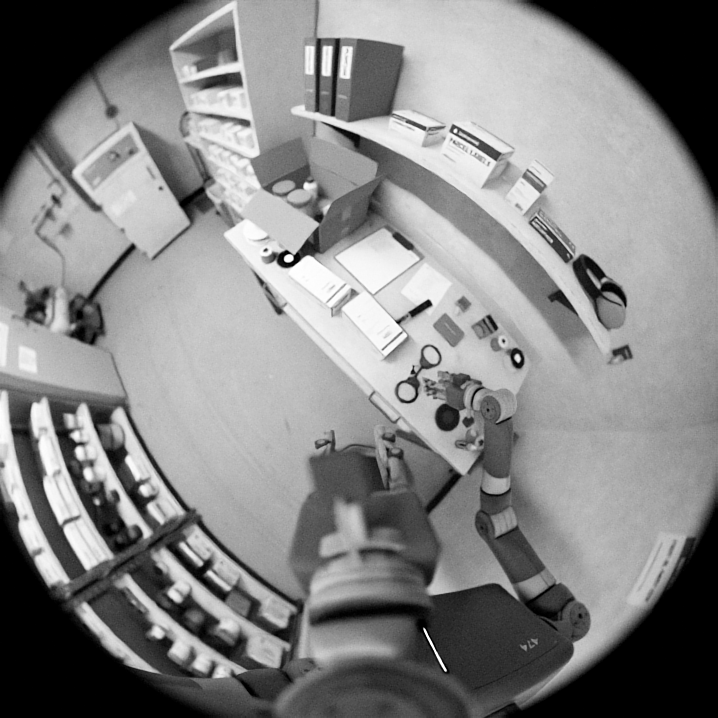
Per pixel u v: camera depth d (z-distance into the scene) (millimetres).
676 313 163
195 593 602
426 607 60
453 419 693
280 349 1605
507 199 366
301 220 655
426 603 56
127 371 1387
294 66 336
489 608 167
